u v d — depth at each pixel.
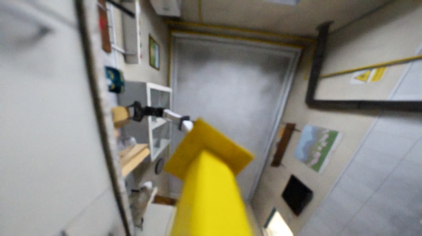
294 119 1.823
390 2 0.873
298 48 1.763
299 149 1.655
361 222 0.912
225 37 1.698
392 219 0.760
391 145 0.809
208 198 0.143
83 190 0.270
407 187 0.718
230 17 1.327
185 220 0.132
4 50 0.140
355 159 1.009
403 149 0.753
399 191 0.748
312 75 1.410
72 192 0.244
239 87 2.065
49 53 0.184
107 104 0.301
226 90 2.090
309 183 1.430
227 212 0.141
